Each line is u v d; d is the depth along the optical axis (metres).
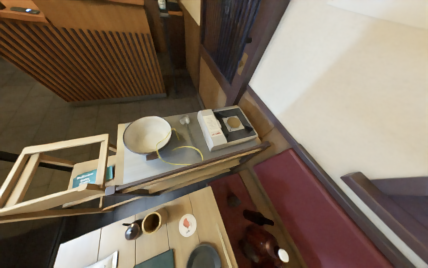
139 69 1.469
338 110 0.395
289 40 0.486
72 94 1.493
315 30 0.407
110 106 1.717
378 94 0.322
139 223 0.467
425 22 0.262
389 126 0.318
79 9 0.987
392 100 0.306
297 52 0.468
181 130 0.684
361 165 0.378
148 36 1.231
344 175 0.391
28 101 1.599
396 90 0.299
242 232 0.741
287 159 0.568
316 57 0.418
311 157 0.496
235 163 0.969
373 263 0.384
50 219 1.003
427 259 0.296
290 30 0.476
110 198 1.116
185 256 0.474
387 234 0.372
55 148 0.610
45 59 1.167
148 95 1.836
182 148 0.621
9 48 1.071
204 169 0.911
